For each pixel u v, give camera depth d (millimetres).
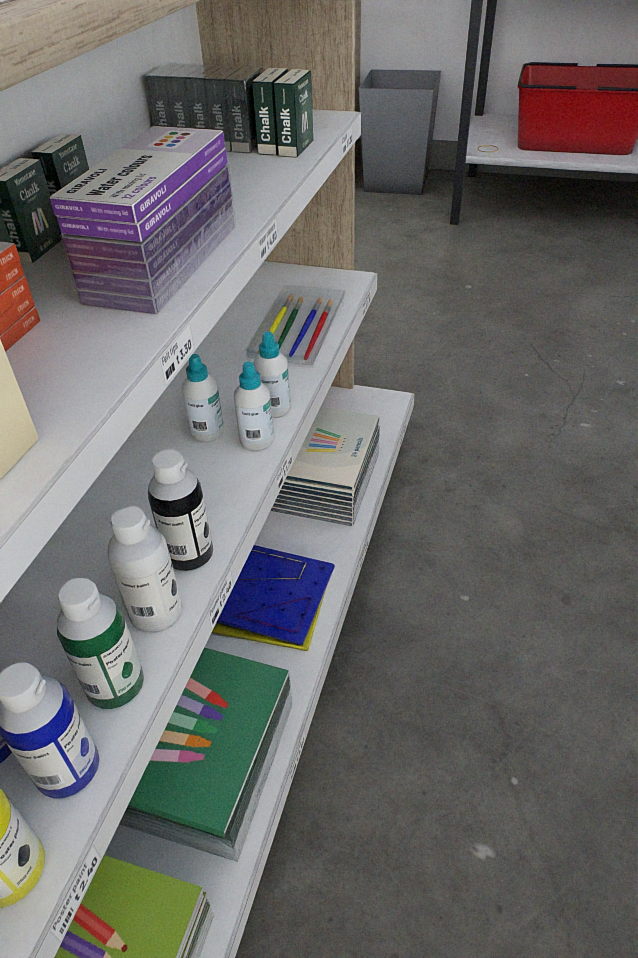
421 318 1993
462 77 2615
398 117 2482
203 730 864
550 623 1221
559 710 1102
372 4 2546
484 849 957
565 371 1777
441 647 1192
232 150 1035
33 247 782
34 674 548
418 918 899
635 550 1336
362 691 1136
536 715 1097
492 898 913
